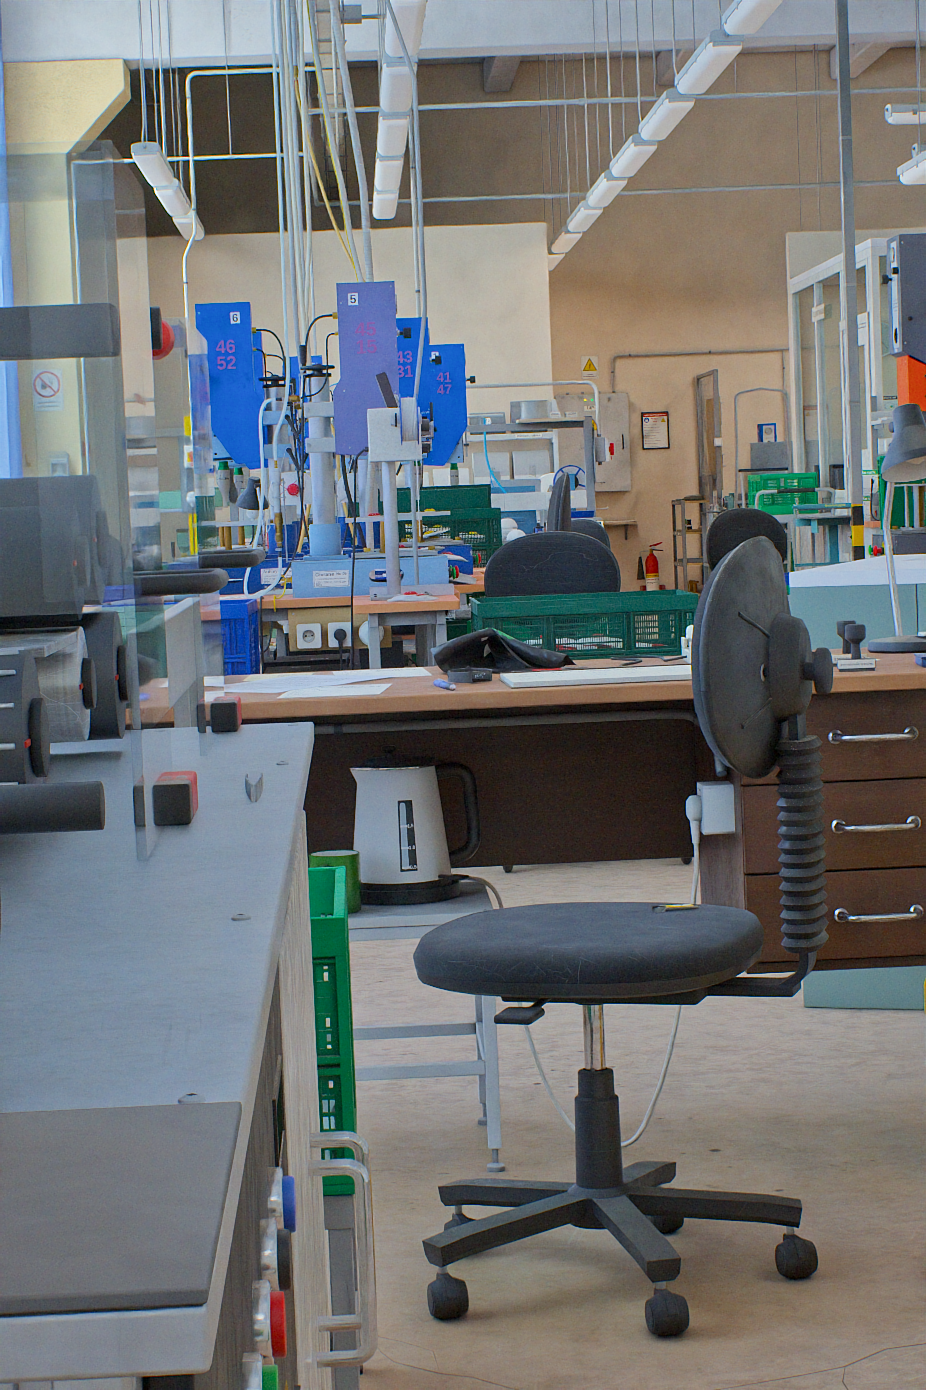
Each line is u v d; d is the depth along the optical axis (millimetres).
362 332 8524
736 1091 4697
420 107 16046
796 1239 3572
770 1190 4028
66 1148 706
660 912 3634
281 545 8495
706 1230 3826
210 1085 795
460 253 20095
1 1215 641
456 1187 3742
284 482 8472
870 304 17521
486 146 23808
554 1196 3597
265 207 23774
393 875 4289
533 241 20108
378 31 17960
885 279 10344
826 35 18121
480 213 23846
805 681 3469
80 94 17867
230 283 20047
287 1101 1388
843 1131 4375
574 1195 3588
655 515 24087
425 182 23810
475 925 3599
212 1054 840
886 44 22098
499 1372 3244
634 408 24015
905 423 4398
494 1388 3186
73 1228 627
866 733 3987
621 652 7490
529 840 4535
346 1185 2868
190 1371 577
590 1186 3583
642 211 23898
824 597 5341
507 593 8465
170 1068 822
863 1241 3738
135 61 18001
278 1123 1215
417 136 8365
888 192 23966
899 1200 3942
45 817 880
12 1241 618
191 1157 691
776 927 4002
